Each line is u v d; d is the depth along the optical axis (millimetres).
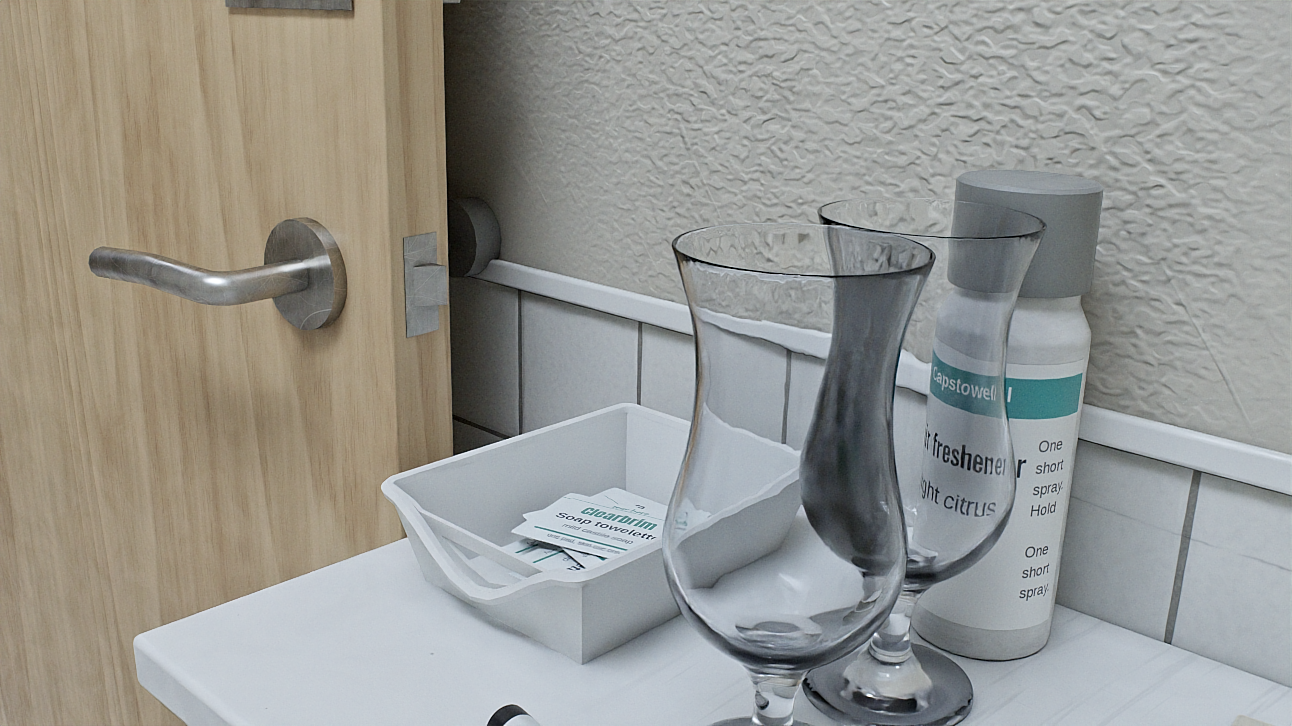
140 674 512
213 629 519
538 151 747
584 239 735
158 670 497
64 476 942
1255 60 458
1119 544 535
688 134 662
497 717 435
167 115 744
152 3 728
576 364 761
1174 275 496
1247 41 458
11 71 854
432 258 669
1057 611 551
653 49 667
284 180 686
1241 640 505
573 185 732
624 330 726
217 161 722
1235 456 486
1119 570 538
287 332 716
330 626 524
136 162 777
